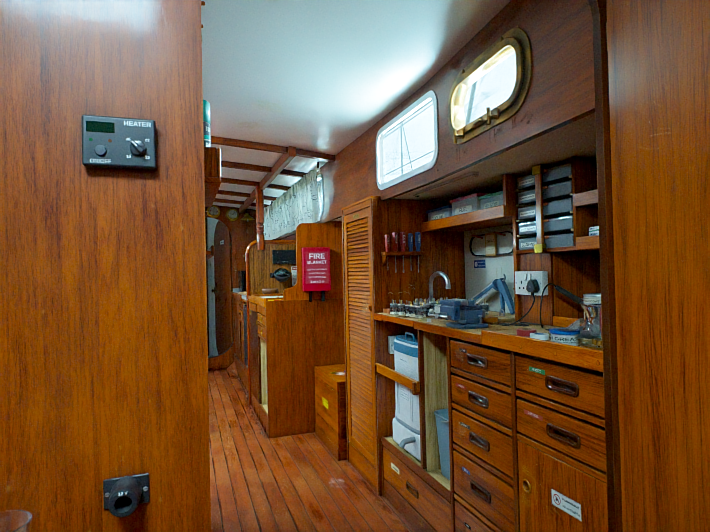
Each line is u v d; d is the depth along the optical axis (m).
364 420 2.563
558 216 1.766
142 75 0.715
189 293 0.730
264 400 3.640
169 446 0.716
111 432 0.691
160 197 0.719
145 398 0.707
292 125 2.600
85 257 0.685
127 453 0.697
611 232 1.012
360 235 2.572
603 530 1.115
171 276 0.722
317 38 1.661
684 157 0.757
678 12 0.764
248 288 4.109
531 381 1.339
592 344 1.178
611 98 0.984
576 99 1.125
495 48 1.416
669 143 0.795
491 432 1.519
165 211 0.721
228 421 3.638
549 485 1.279
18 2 0.664
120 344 0.697
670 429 0.811
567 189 1.609
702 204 0.718
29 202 0.663
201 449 0.731
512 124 1.374
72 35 0.685
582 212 1.579
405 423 2.143
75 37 0.686
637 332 0.907
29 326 0.660
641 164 0.880
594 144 1.443
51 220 0.672
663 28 0.804
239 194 4.698
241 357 5.168
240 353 5.164
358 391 2.653
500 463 1.478
